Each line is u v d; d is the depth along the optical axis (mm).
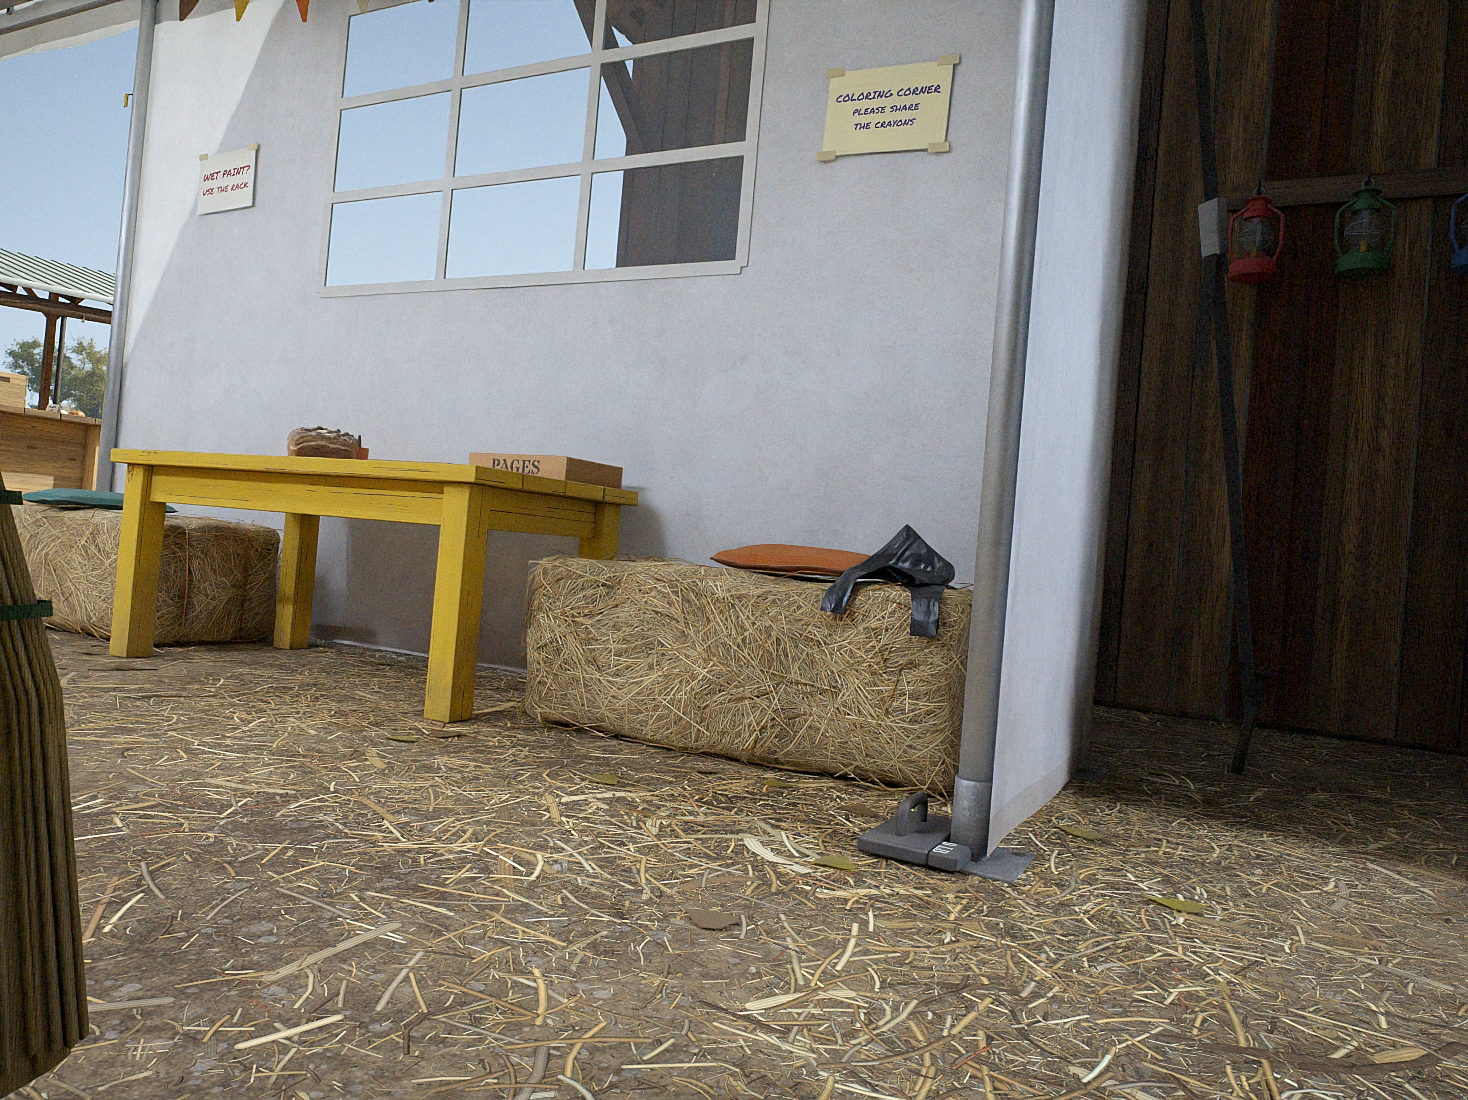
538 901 1091
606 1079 741
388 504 2182
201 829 1238
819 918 1111
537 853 1256
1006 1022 892
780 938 1044
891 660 1736
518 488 2138
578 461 2395
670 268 2629
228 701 2080
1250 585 3055
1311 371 3011
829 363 2417
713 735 1888
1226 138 3148
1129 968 1042
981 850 1368
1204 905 1260
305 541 2982
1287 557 3004
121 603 2548
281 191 3340
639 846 1320
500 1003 847
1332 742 2860
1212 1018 937
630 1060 772
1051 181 1429
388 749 1763
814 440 2424
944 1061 811
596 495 2387
